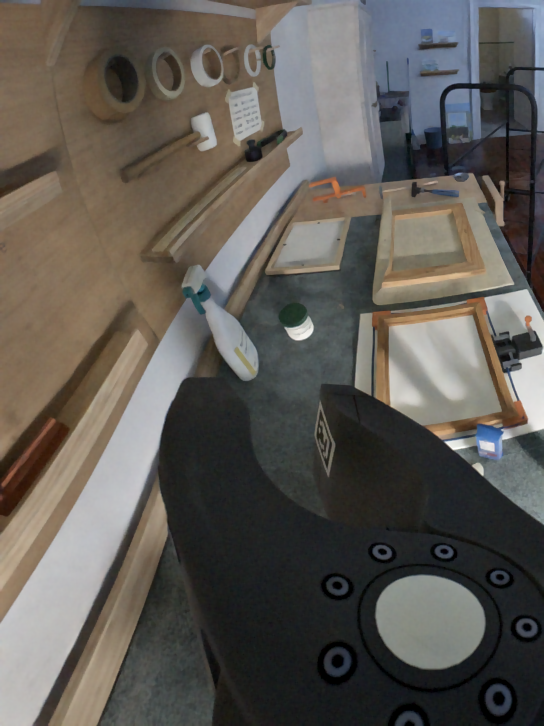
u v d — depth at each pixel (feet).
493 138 16.504
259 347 1.682
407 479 0.178
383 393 1.484
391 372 1.696
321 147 5.496
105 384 0.388
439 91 15.165
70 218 0.555
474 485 0.173
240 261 2.309
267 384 1.413
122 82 0.907
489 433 1.090
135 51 1.066
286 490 0.783
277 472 0.866
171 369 1.003
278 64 3.627
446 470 0.187
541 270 6.787
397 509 0.168
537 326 2.119
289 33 3.976
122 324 0.730
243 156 2.576
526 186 10.989
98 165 0.792
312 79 5.129
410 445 0.212
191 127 1.746
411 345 1.928
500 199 4.118
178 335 1.205
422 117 15.343
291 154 4.005
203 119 1.753
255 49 2.659
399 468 0.189
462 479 0.179
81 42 0.609
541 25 15.384
